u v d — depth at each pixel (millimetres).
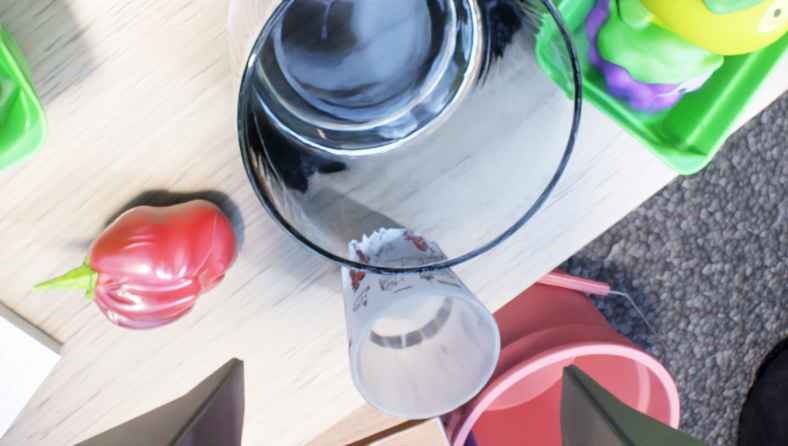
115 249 269
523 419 1293
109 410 325
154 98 280
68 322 306
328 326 330
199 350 322
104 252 270
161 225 275
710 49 223
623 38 252
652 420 153
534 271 340
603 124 321
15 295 297
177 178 293
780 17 211
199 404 157
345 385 343
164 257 271
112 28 267
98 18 265
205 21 274
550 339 1015
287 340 329
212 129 289
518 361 1001
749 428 1407
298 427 347
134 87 277
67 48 266
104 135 281
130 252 269
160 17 270
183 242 275
